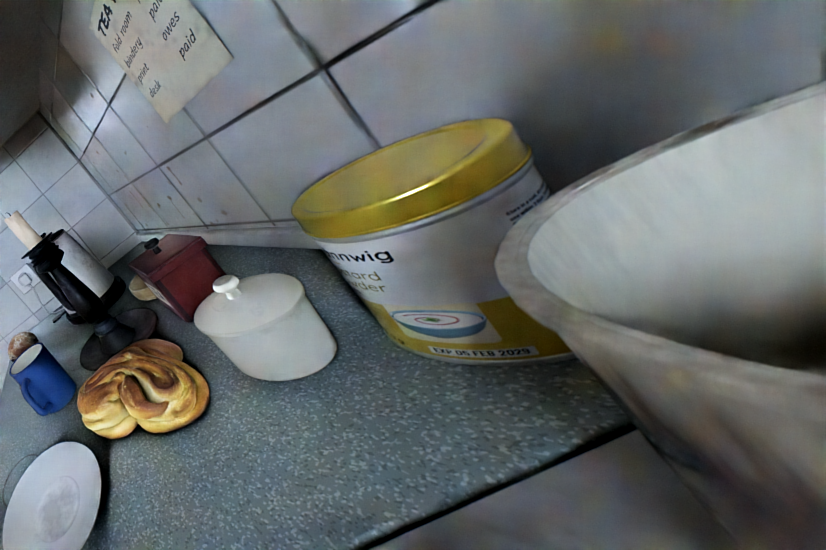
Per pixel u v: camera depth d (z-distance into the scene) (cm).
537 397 14.2
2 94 62.1
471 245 14.2
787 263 7.5
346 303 25.2
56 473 32.6
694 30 11.2
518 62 14.9
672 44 11.7
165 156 48.0
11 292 98.6
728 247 7.8
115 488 26.6
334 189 18.9
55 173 90.0
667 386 5.6
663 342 5.4
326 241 18.4
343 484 16.5
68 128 76.8
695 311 8.2
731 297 8.0
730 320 8.1
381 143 22.2
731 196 7.5
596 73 13.4
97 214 90.9
